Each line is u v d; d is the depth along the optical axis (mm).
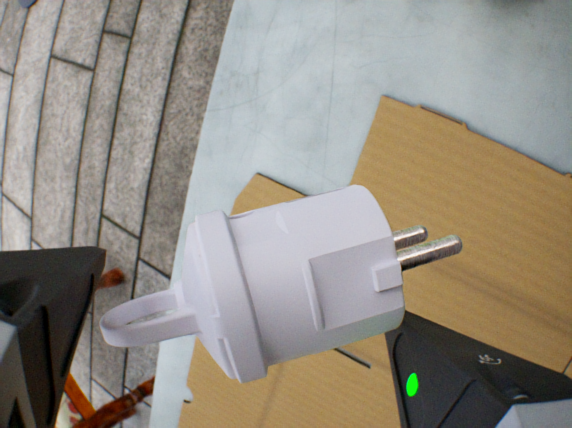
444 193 296
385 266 103
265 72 342
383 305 106
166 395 476
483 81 271
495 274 290
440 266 308
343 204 109
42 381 76
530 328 283
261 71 343
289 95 337
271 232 106
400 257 110
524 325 285
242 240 105
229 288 97
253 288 99
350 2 300
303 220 107
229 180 377
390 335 128
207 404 444
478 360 96
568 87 243
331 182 336
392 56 296
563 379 89
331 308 104
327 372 368
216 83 364
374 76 305
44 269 91
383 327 110
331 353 362
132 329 101
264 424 414
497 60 263
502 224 282
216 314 97
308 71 326
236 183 375
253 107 353
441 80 284
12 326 57
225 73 358
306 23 318
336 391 368
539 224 269
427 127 293
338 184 334
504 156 272
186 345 442
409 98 297
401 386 115
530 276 278
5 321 61
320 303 102
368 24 298
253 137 359
